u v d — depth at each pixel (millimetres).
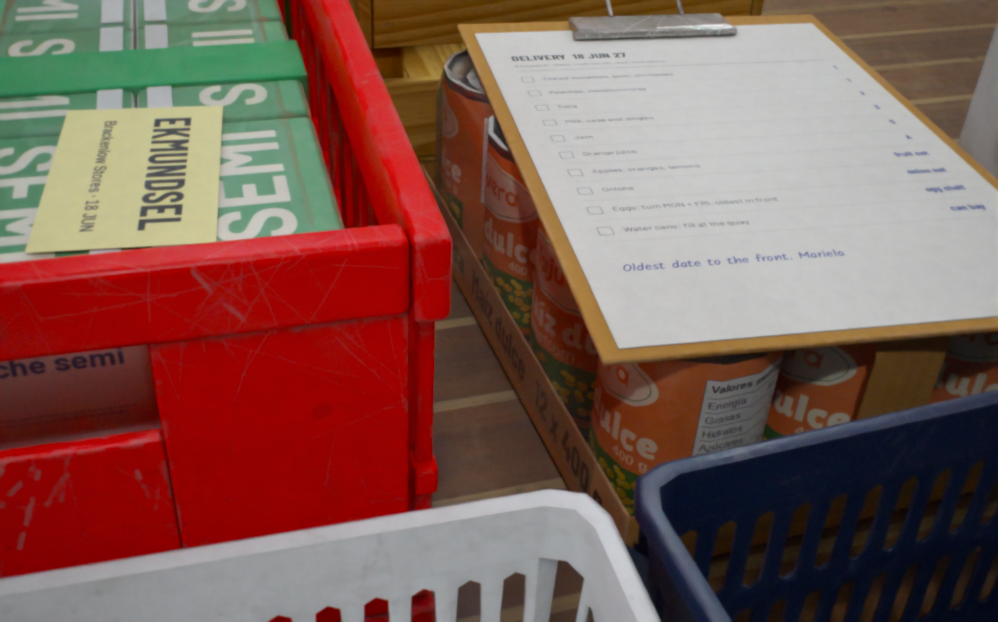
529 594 340
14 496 320
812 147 541
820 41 654
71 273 282
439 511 315
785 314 425
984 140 736
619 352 402
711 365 413
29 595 288
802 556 378
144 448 323
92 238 335
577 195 492
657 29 644
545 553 330
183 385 313
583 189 497
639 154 527
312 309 306
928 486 380
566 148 528
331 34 424
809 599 460
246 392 320
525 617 345
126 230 339
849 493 367
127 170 369
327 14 435
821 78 610
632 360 400
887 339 419
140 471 327
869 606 458
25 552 334
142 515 337
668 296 431
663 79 599
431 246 305
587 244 459
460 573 326
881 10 1033
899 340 433
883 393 446
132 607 299
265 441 333
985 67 726
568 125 548
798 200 498
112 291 286
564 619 446
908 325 424
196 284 292
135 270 286
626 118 558
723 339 411
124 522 337
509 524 321
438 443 526
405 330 323
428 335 332
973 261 463
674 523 345
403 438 347
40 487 321
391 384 333
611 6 705
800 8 1027
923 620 428
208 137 391
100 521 334
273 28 478
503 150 534
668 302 428
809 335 416
